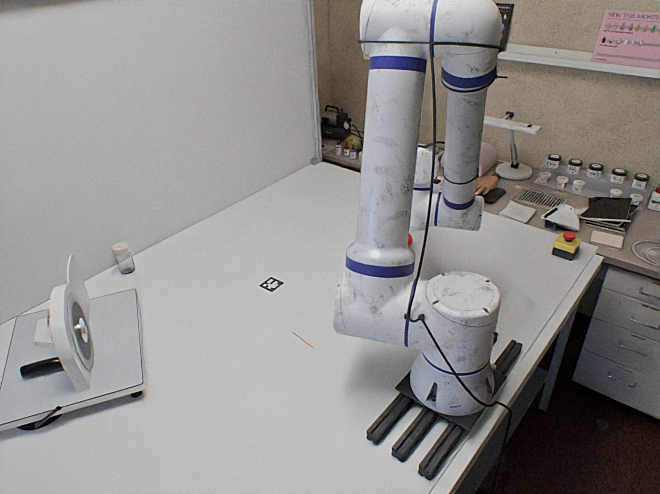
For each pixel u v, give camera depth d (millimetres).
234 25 1842
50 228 1566
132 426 1209
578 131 2325
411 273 1115
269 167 2226
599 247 1939
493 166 2565
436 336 1068
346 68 3002
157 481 1087
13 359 1341
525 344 1377
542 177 2379
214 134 1935
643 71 1992
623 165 2268
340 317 1126
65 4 1392
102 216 1688
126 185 1719
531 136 2477
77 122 1523
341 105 3155
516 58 2280
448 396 1136
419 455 1112
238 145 2046
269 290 1627
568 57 2197
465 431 1157
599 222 2055
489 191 2328
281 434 1173
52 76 1427
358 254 1091
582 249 1740
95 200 1650
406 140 1029
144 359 1394
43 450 1164
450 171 1268
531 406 2250
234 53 1883
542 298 1534
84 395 1228
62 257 1627
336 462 1107
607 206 2104
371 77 1027
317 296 1591
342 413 1215
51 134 1477
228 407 1244
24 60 1360
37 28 1359
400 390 1219
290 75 2141
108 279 1717
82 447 1166
